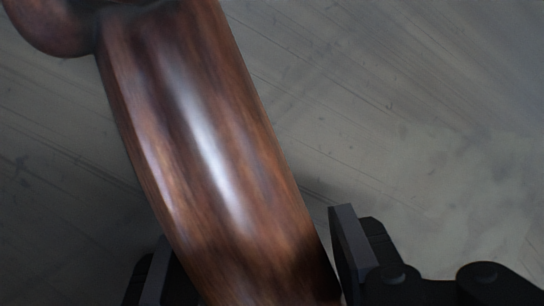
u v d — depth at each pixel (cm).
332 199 18.6
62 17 10.2
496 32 18.8
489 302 9.0
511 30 19.0
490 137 20.6
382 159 18.8
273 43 15.6
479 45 18.7
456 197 21.1
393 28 17.0
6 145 13.6
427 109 18.8
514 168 22.0
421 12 17.2
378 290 10.0
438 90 18.7
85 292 16.2
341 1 15.9
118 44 10.6
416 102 18.5
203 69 10.8
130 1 10.1
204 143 10.9
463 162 20.5
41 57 13.1
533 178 22.8
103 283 16.4
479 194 21.7
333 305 13.0
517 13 18.8
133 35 10.5
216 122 11.0
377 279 10.4
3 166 13.8
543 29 19.7
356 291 11.3
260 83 15.9
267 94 16.1
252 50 15.4
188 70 10.7
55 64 13.3
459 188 21.0
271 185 11.7
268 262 11.7
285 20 15.4
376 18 16.6
